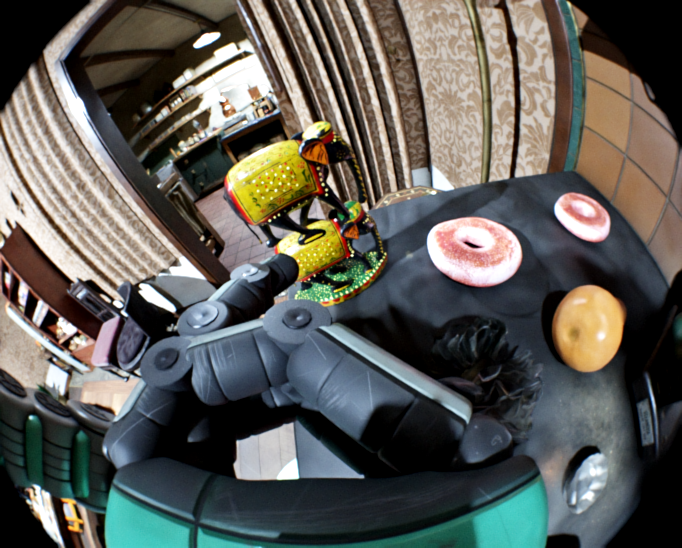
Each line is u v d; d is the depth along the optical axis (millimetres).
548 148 288
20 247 544
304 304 62
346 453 52
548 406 111
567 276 159
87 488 79
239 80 2412
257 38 427
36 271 743
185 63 1885
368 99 679
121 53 717
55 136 348
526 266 184
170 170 2852
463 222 213
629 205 122
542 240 192
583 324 92
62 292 1029
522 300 168
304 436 164
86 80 294
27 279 636
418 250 239
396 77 659
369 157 939
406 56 578
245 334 52
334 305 230
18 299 786
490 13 147
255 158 125
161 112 2302
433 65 513
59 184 545
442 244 205
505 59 235
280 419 62
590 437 74
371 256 239
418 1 289
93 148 563
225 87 2446
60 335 1281
